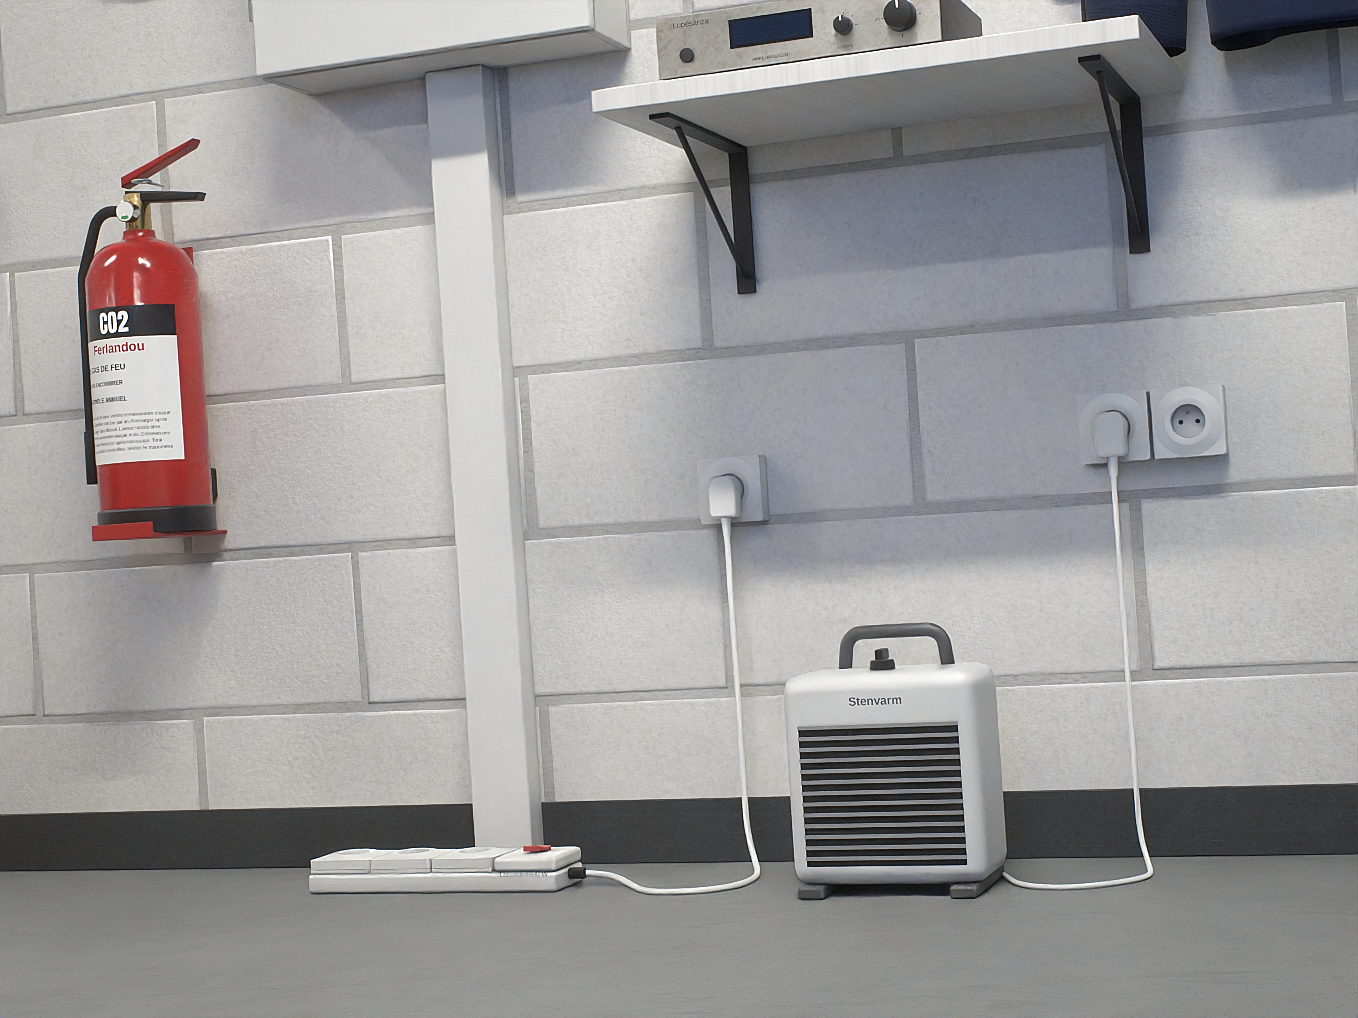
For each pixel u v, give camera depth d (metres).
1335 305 2.532
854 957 2.124
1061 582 2.641
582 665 2.849
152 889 2.876
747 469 2.735
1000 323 2.663
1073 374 2.633
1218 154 2.573
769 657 2.764
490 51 2.773
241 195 3.007
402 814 2.933
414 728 2.932
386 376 2.938
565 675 2.857
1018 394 2.655
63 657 3.113
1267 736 2.563
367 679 2.953
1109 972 1.979
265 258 2.996
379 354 2.941
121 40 3.068
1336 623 2.535
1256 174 2.559
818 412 2.739
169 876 2.986
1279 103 2.549
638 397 2.819
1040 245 2.643
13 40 3.126
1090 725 2.632
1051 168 2.638
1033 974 1.992
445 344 2.862
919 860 2.429
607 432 2.833
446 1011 1.999
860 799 2.451
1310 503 2.543
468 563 2.855
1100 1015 1.815
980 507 2.674
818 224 2.735
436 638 2.918
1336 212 2.529
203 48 3.024
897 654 2.709
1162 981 1.928
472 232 2.847
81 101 3.091
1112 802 2.619
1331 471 2.536
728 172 2.774
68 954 2.428
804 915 2.369
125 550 3.078
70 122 3.098
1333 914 2.181
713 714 2.791
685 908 2.463
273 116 2.989
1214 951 2.041
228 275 3.016
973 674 2.430
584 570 2.846
